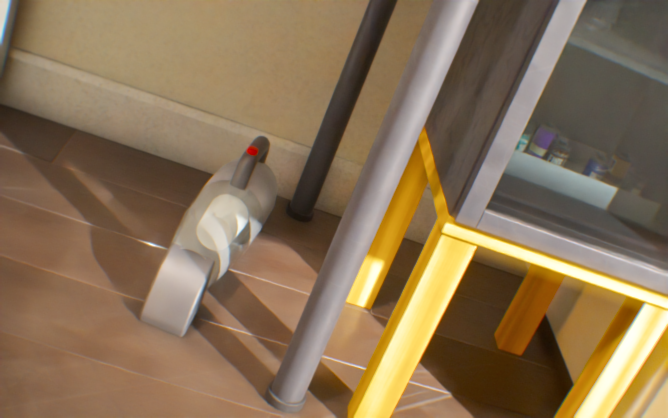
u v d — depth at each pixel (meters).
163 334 1.007
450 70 1.041
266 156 1.292
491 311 1.379
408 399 1.079
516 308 1.261
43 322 0.940
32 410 0.816
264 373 1.016
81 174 1.266
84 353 0.922
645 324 0.929
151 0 1.316
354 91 1.312
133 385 0.907
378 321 1.220
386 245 1.194
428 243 0.909
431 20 0.780
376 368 0.948
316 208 1.471
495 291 1.449
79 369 0.895
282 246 1.308
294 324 1.132
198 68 1.368
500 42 0.868
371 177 0.845
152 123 1.393
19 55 1.336
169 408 0.897
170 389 0.925
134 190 1.286
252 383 0.990
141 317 1.010
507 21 0.867
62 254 1.068
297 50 1.360
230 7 1.325
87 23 1.328
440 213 0.883
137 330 0.994
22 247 1.047
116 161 1.346
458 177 0.862
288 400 0.962
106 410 0.857
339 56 1.366
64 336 0.933
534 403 1.180
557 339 1.285
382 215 0.870
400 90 0.812
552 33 0.751
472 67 0.945
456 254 0.882
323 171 1.372
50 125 1.368
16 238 1.058
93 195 1.226
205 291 1.053
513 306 1.274
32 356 0.883
